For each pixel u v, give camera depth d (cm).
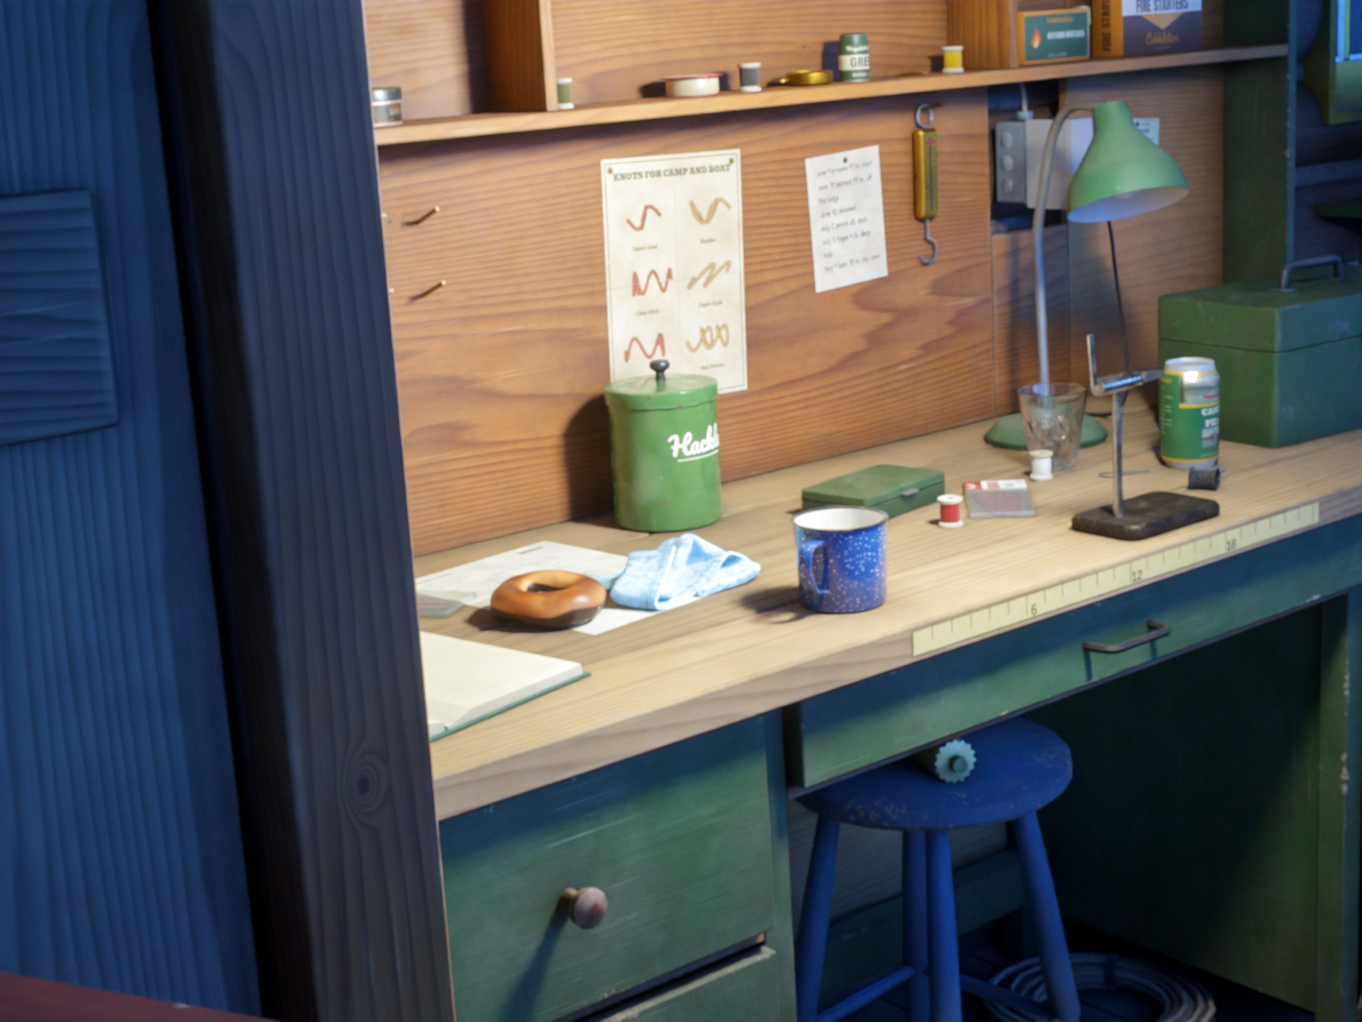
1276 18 286.2
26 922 108.5
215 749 114.0
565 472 231.2
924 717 192.6
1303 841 251.3
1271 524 219.6
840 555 189.5
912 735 192.0
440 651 182.6
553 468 230.1
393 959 118.3
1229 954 263.7
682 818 175.3
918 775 227.8
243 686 114.8
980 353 271.1
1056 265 278.0
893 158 256.1
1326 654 242.2
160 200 107.3
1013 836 288.3
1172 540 209.9
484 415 223.2
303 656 111.6
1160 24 273.5
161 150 107.0
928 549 211.9
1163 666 263.0
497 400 224.0
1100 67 261.5
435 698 170.1
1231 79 293.7
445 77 214.0
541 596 191.2
